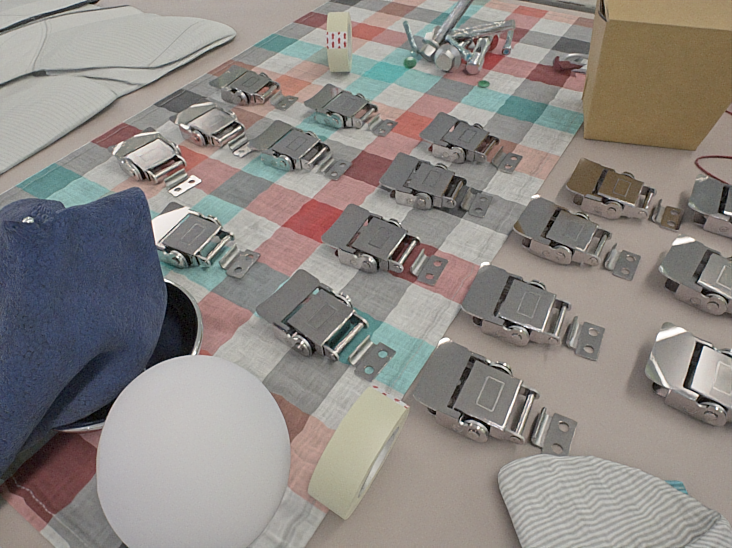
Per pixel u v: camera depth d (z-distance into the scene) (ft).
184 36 1.893
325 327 0.999
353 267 1.162
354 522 0.806
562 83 1.690
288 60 1.867
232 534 0.663
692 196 1.225
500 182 1.353
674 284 1.100
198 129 1.490
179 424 0.611
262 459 0.673
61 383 0.766
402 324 1.057
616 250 1.171
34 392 0.739
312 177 1.397
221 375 0.678
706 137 1.465
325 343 0.999
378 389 0.788
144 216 0.847
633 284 1.111
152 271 0.894
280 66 1.838
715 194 1.227
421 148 1.470
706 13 1.199
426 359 0.998
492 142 1.420
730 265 1.075
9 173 1.462
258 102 1.644
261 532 0.737
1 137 1.562
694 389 0.886
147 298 0.885
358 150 1.475
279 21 2.110
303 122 1.582
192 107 1.571
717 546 0.688
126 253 0.843
